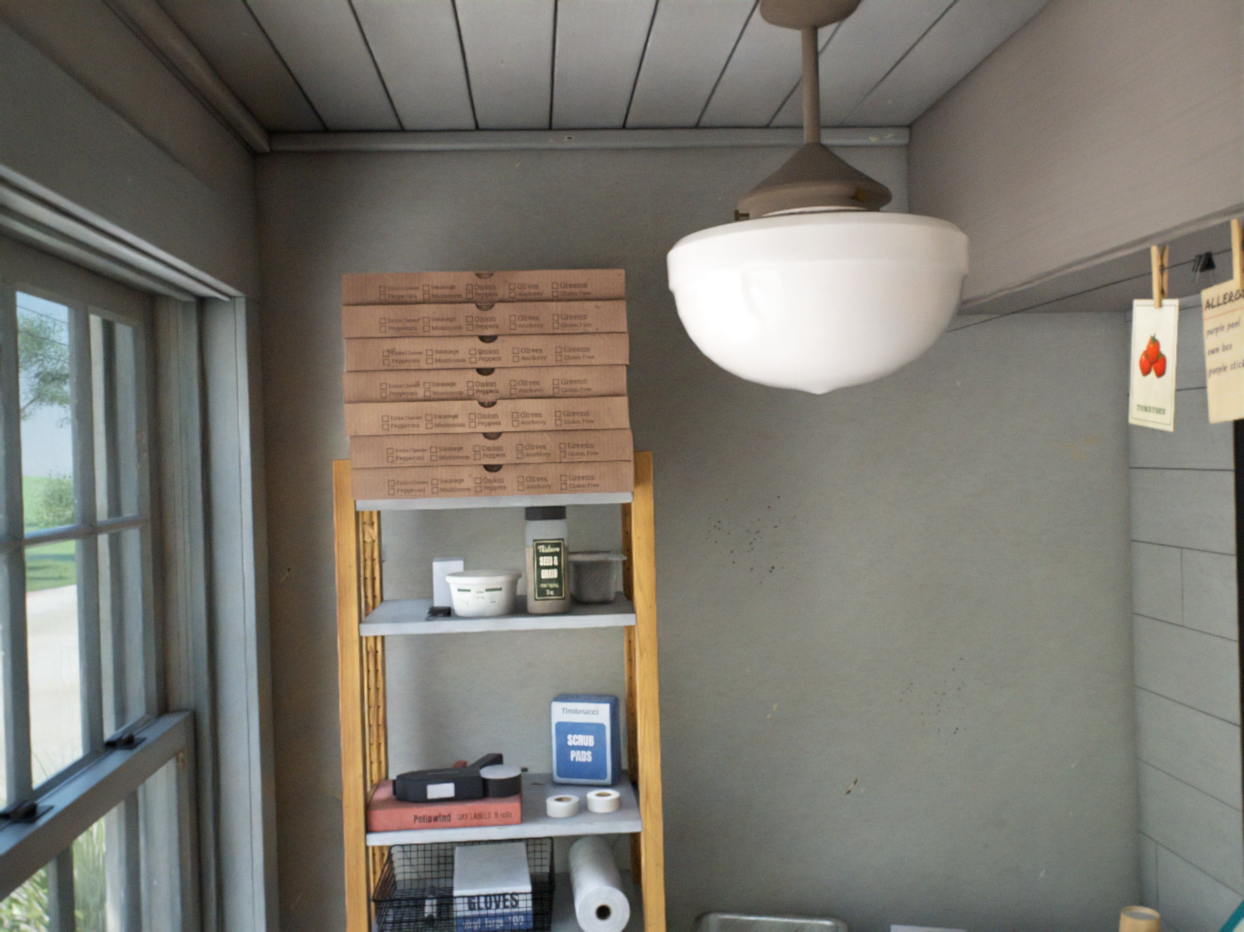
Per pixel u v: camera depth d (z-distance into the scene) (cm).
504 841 218.5
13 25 114.3
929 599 224.0
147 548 189.2
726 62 184.6
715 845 221.4
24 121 111.3
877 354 146.0
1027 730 225.6
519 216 217.9
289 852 215.7
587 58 177.7
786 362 147.3
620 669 219.8
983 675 224.9
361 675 180.4
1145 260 160.6
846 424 222.6
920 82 194.1
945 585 224.2
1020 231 172.5
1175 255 156.9
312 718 215.8
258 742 196.9
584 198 218.7
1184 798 210.5
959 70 188.4
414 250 216.5
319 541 215.7
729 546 221.2
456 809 181.0
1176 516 210.4
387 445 174.1
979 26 168.5
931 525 223.9
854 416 222.7
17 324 143.2
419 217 216.6
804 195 149.6
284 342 215.0
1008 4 160.3
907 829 224.0
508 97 196.3
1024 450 225.1
